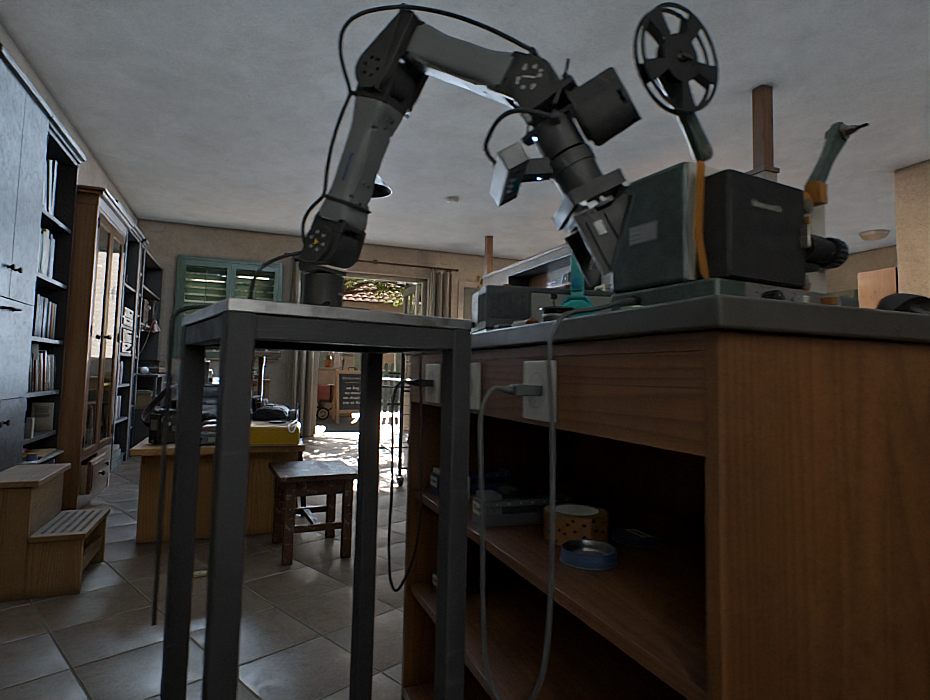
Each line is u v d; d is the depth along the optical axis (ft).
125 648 5.534
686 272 2.274
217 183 17.421
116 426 16.529
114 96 11.961
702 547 3.143
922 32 9.211
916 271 14.581
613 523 3.617
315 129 13.382
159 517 2.413
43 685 4.861
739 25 9.128
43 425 10.046
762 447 1.688
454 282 26.545
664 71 2.139
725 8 8.718
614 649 3.504
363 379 3.505
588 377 2.261
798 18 8.922
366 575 3.398
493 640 3.585
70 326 10.622
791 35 9.363
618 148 14.114
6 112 7.332
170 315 21.974
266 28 9.469
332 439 23.036
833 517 1.783
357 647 3.350
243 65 10.635
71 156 10.284
